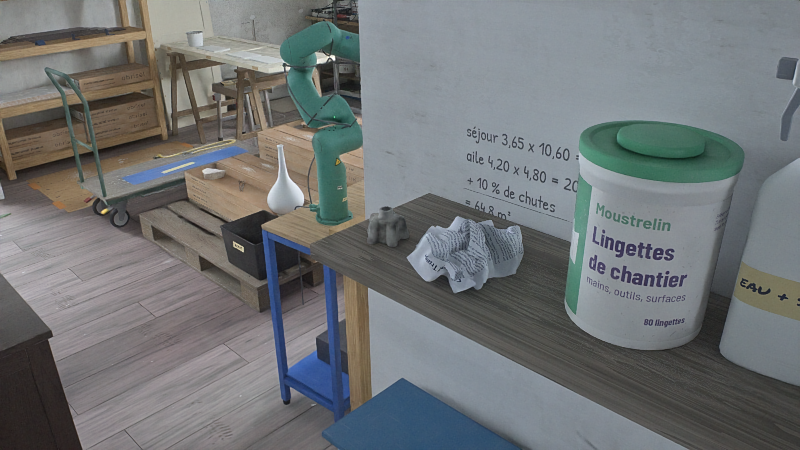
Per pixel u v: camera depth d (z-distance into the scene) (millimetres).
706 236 570
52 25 4937
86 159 5034
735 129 647
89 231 3839
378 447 989
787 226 523
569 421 937
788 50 590
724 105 647
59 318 2982
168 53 5116
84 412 2399
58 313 3021
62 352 2741
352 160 3653
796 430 516
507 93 832
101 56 5290
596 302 624
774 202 525
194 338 2839
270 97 6636
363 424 1035
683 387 569
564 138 794
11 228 3886
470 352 1042
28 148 4729
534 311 685
